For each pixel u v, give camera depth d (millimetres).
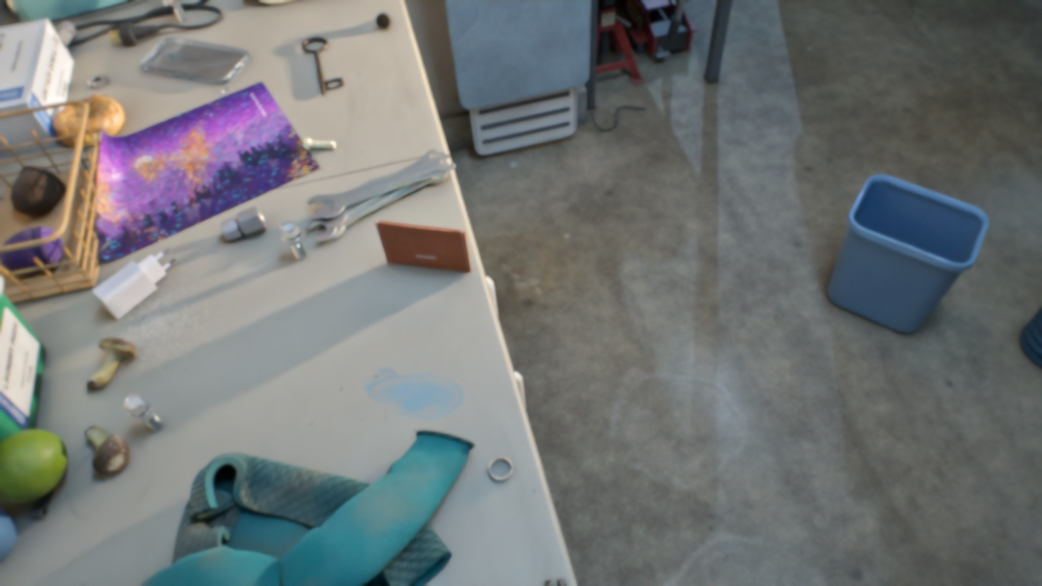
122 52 1146
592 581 1540
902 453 1667
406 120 1018
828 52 2504
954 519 1575
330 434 747
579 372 1831
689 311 1920
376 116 1027
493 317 821
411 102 1040
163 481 726
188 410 771
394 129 1009
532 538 676
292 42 1137
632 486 1655
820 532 1574
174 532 696
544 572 658
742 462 1674
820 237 2040
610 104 2403
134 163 995
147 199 954
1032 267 1946
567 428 1745
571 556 1572
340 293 850
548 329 1909
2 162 956
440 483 684
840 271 1810
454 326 816
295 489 692
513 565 663
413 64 1090
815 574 1525
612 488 1654
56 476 696
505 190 2203
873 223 1860
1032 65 2417
